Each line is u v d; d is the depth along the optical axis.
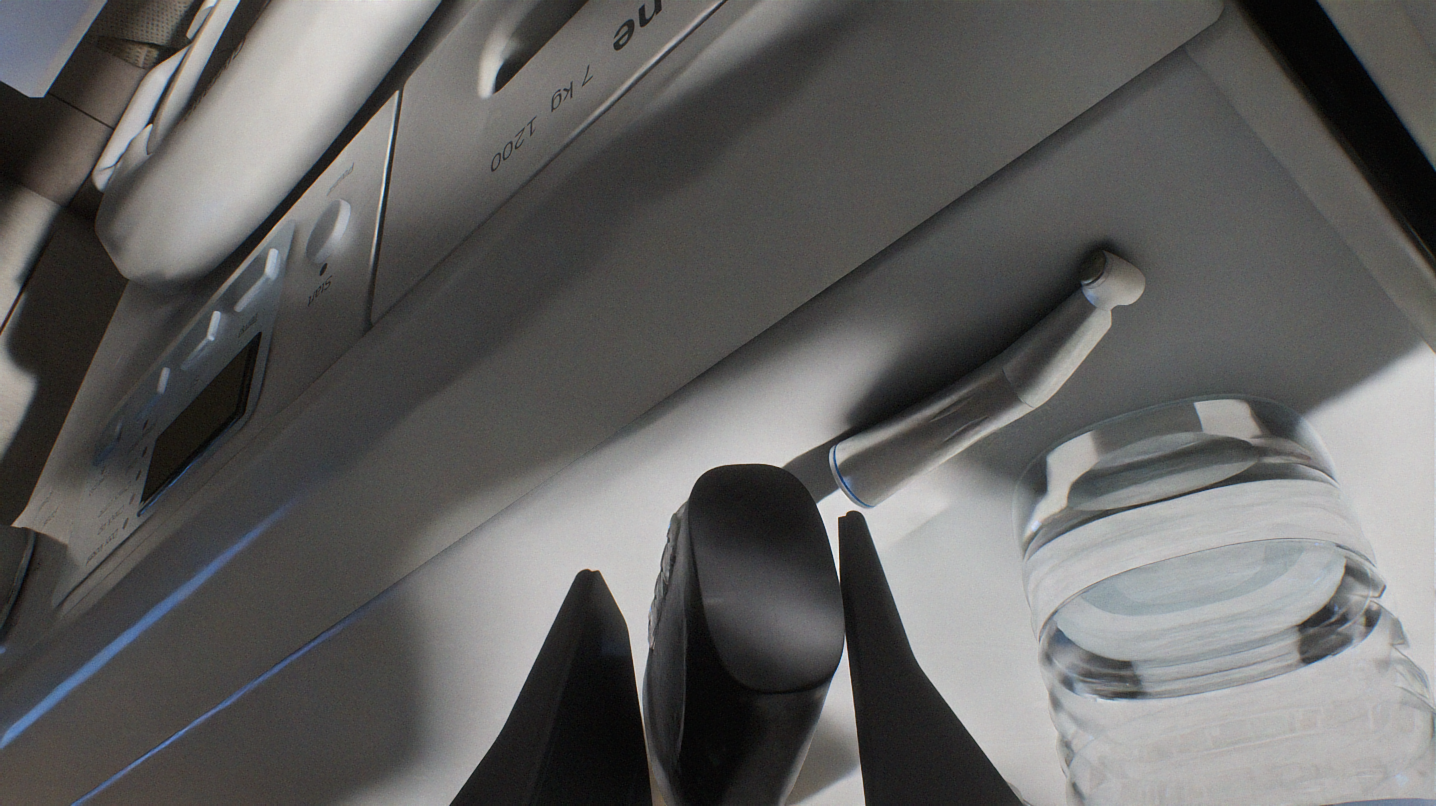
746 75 0.219
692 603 0.127
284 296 0.360
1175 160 0.228
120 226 0.489
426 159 0.313
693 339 0.267
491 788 0.125
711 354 0.271
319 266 0.346
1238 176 0.232
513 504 0.321
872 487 0.283
